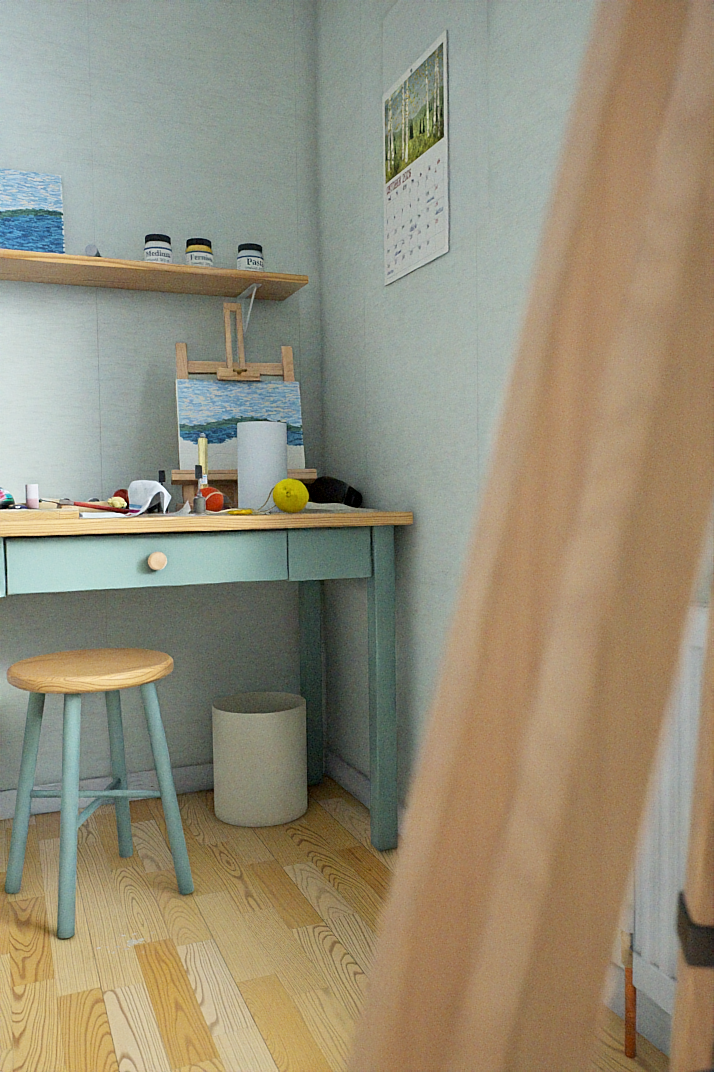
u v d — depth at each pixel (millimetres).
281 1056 1206
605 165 196
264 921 1589
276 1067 1183
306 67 2336
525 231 1460
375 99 1997
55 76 2097
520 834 160
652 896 1100
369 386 2085
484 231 1580
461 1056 160
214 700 2315
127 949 1498
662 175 169
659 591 159
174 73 2204
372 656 1885
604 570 157
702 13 170
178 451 2026
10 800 2118
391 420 1976
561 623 164
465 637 194
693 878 409
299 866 1823
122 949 1498
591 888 156
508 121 1496
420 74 1778
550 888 153
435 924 187
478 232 1599
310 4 2332
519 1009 151
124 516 1651
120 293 2177
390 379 1973
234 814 2051
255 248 2162
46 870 1821
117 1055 1214
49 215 2067
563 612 164
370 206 2043
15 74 2063
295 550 1802
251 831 2017
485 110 1563
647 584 158
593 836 155
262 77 2291
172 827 1690
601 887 157
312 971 1420
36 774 2150
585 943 156
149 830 2032
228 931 1555
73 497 2155
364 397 2115
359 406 2145
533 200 1435
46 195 2073
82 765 2192
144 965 1446
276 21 2299
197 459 2029
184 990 1371
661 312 159
